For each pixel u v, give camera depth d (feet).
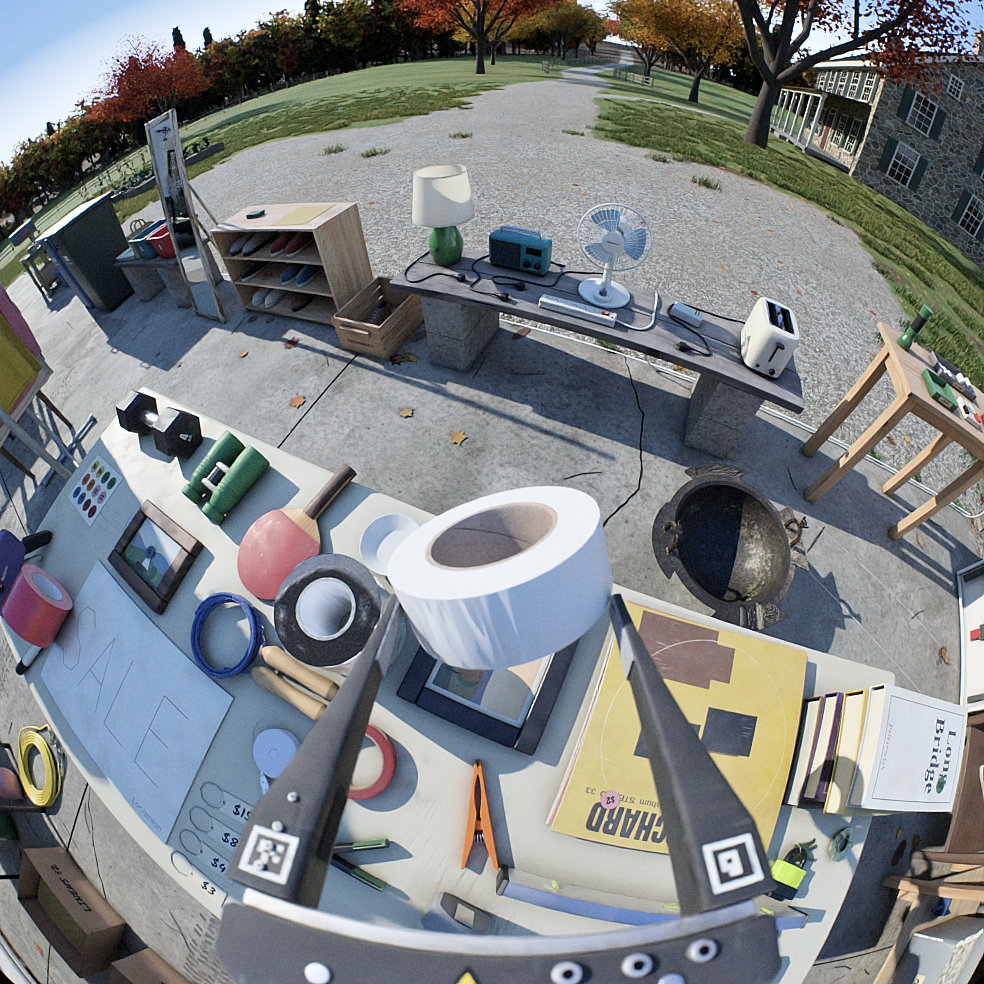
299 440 5.334
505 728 1.425
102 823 2.251
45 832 1.776
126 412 2.122
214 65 136.090
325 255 5.370
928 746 0.792
